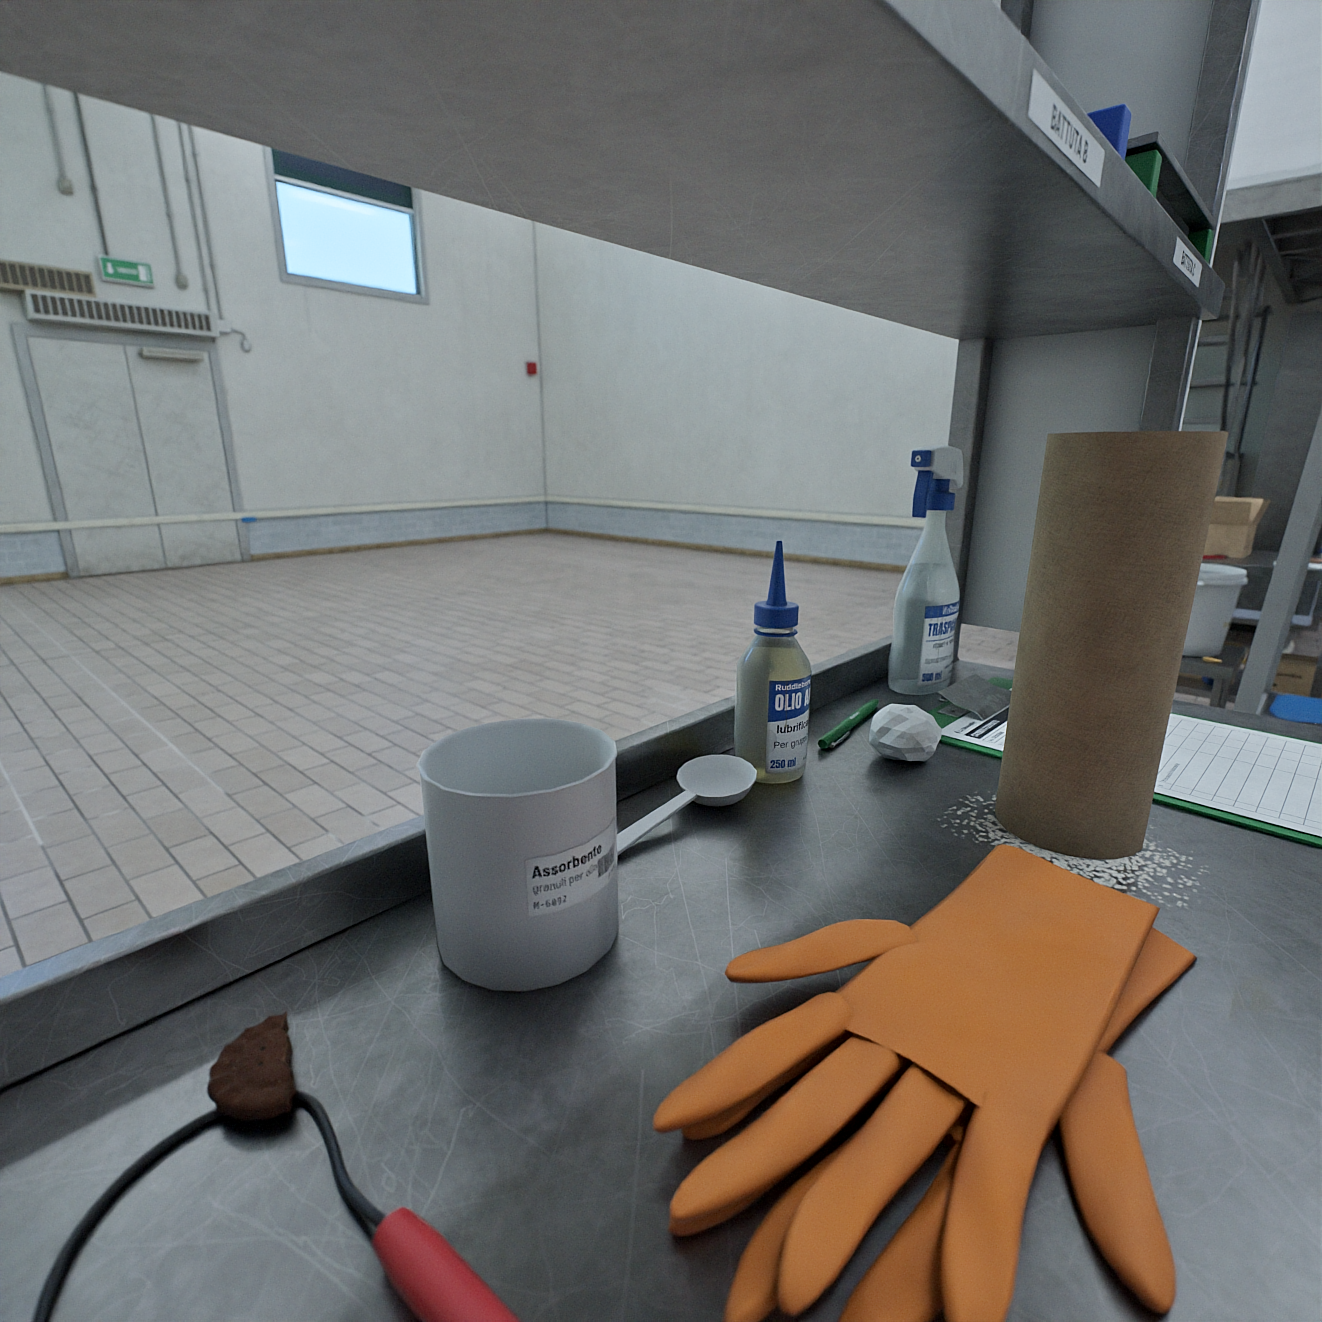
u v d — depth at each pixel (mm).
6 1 203
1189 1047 318
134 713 3337
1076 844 465
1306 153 2975
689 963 371
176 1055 314
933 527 6932
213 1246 238
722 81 246
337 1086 299
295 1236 241
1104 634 428
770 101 260
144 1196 254
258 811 2428
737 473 8368
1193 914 410
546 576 7033
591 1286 227
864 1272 231
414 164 318
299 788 2594
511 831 324
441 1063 310
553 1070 306
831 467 7556
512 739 410
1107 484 410
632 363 9096
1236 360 4362
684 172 327
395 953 378
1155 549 409
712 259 474
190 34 219
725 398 8267
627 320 9007
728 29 216
